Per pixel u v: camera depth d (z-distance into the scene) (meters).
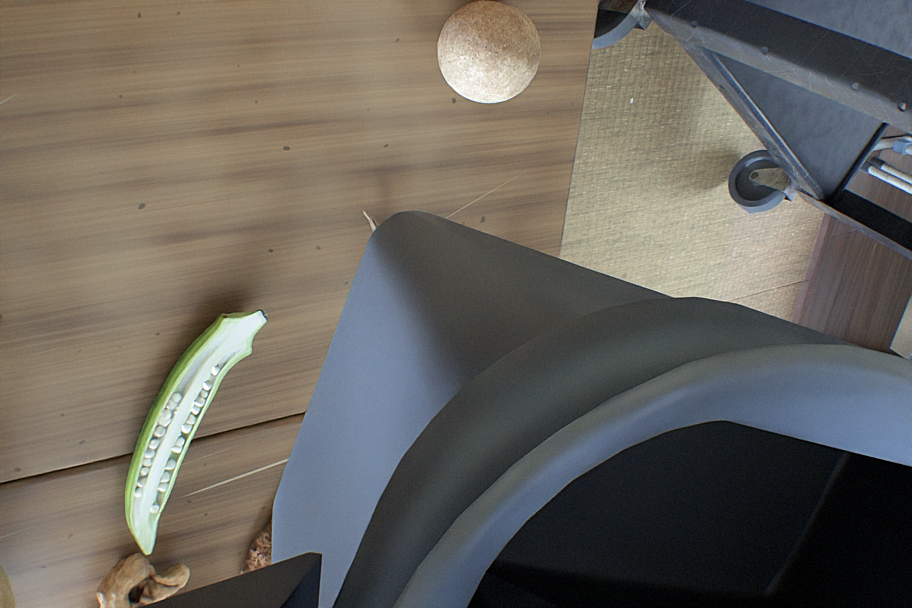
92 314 0.330
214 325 0.349
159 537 0.397
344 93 0.342
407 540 0.076
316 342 0.392
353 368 0.171
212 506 0.404
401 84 0.353
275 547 0.185
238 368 0.377
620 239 1.509
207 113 0.317
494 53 0.323
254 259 0.356
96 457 0.360
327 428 0.180
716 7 1.027
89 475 0.362
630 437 0.067
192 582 0.420
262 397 0.390
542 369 0.077
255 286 0.362
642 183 1.474
